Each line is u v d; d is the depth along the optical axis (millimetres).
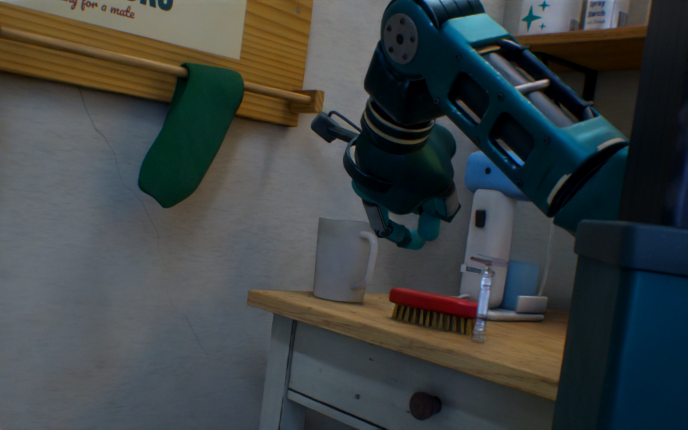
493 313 1223
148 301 1256
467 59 585
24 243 1124
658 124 318
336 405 1128
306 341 1184
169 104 1233
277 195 1381
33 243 1132
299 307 1147
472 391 952
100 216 1188
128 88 1168
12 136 1095
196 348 1321
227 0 1248
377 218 785
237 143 1317
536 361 919
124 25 1151
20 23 1063
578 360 339
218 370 1354
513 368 870
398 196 720
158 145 1143
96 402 1224
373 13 1458
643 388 280
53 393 1180
